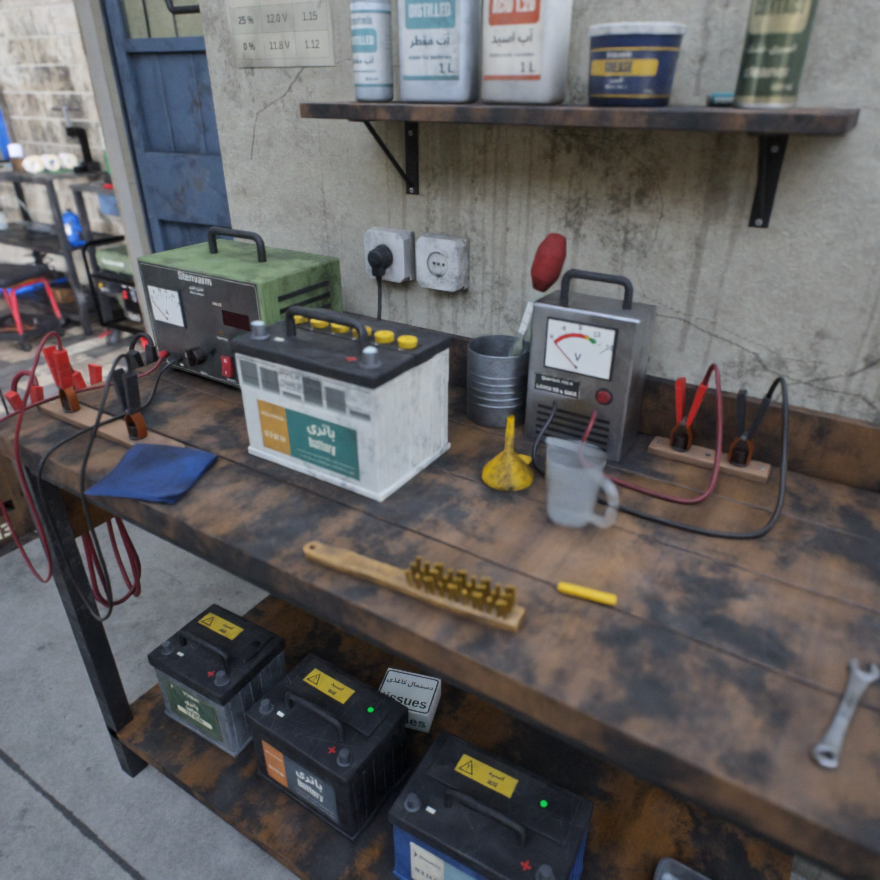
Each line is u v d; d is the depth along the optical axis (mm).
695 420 962
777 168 812
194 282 1081
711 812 566
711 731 548
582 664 612
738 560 745
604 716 561
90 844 1303
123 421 1025
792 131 652
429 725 1353
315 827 1182
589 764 1292
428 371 871
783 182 818
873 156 760
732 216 863
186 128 2344
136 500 854
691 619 663
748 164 830
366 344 823
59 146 4066
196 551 872
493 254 1071
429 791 1057
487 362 984
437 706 1412
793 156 801
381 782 1195
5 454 1026
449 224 1092
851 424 852
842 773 515
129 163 2642
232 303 1051
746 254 872
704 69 814
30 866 1267
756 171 828
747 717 561
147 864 1270
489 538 781
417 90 896
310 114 948
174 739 1341
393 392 813
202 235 2524
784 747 535
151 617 1857
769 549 763
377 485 840
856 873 481
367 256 1130
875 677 592
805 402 907
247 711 1192
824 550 761
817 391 893
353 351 837
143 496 849
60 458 947
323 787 1135
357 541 776
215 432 1018
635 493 867
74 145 3983
